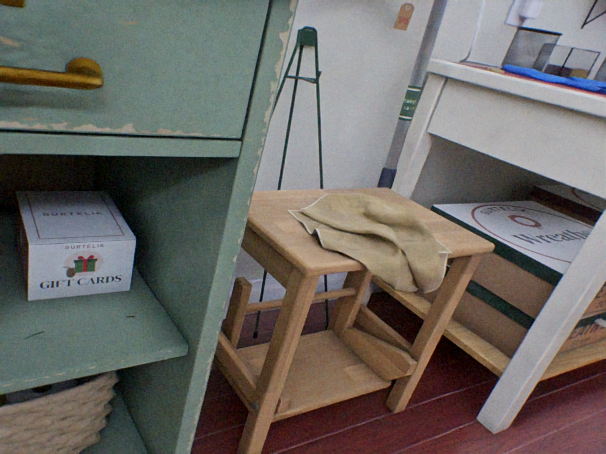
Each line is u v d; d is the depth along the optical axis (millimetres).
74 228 619
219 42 390
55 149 375
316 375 994
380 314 1376
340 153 1140
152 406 706
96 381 651
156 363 681
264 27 407
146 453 731
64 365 521
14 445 629
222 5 377
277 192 891
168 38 371
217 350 917
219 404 971
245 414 960
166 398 658
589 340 1160
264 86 429
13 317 575
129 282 654
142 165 667
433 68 1063
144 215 676
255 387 817
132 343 569
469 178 1425
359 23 984
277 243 709
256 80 424
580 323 1060
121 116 384
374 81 1077
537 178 1594
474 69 988
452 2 1066
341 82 1037
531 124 926
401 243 749
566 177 883
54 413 628
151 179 644
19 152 365
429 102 1097
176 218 587
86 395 642
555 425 1099
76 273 613
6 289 619
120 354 549
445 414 1063
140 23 356
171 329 604
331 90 1036
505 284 1054
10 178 801
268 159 1052
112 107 378
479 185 1466
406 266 742
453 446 986
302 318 718
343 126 1102
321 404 932
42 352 532
